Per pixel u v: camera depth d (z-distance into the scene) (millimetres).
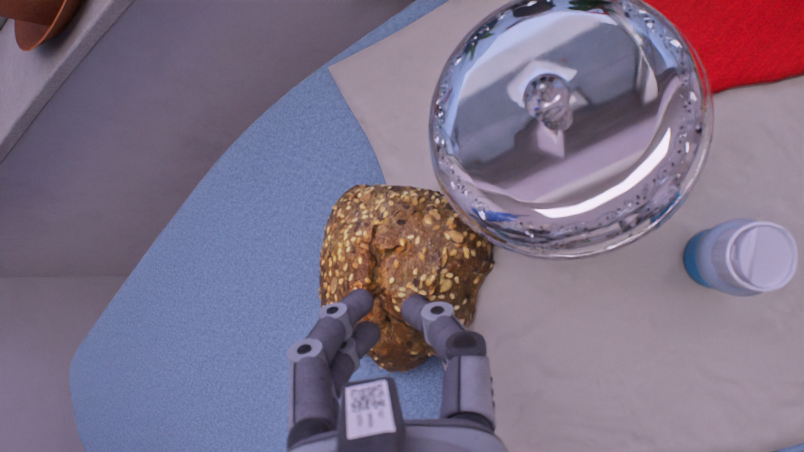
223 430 343
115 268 758
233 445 337
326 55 435
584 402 225
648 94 152
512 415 241
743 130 201
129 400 406
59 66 300
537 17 172
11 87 342
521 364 242
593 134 159
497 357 248
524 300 244
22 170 417
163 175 534
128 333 412
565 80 153
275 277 329
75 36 288
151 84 383
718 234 156
